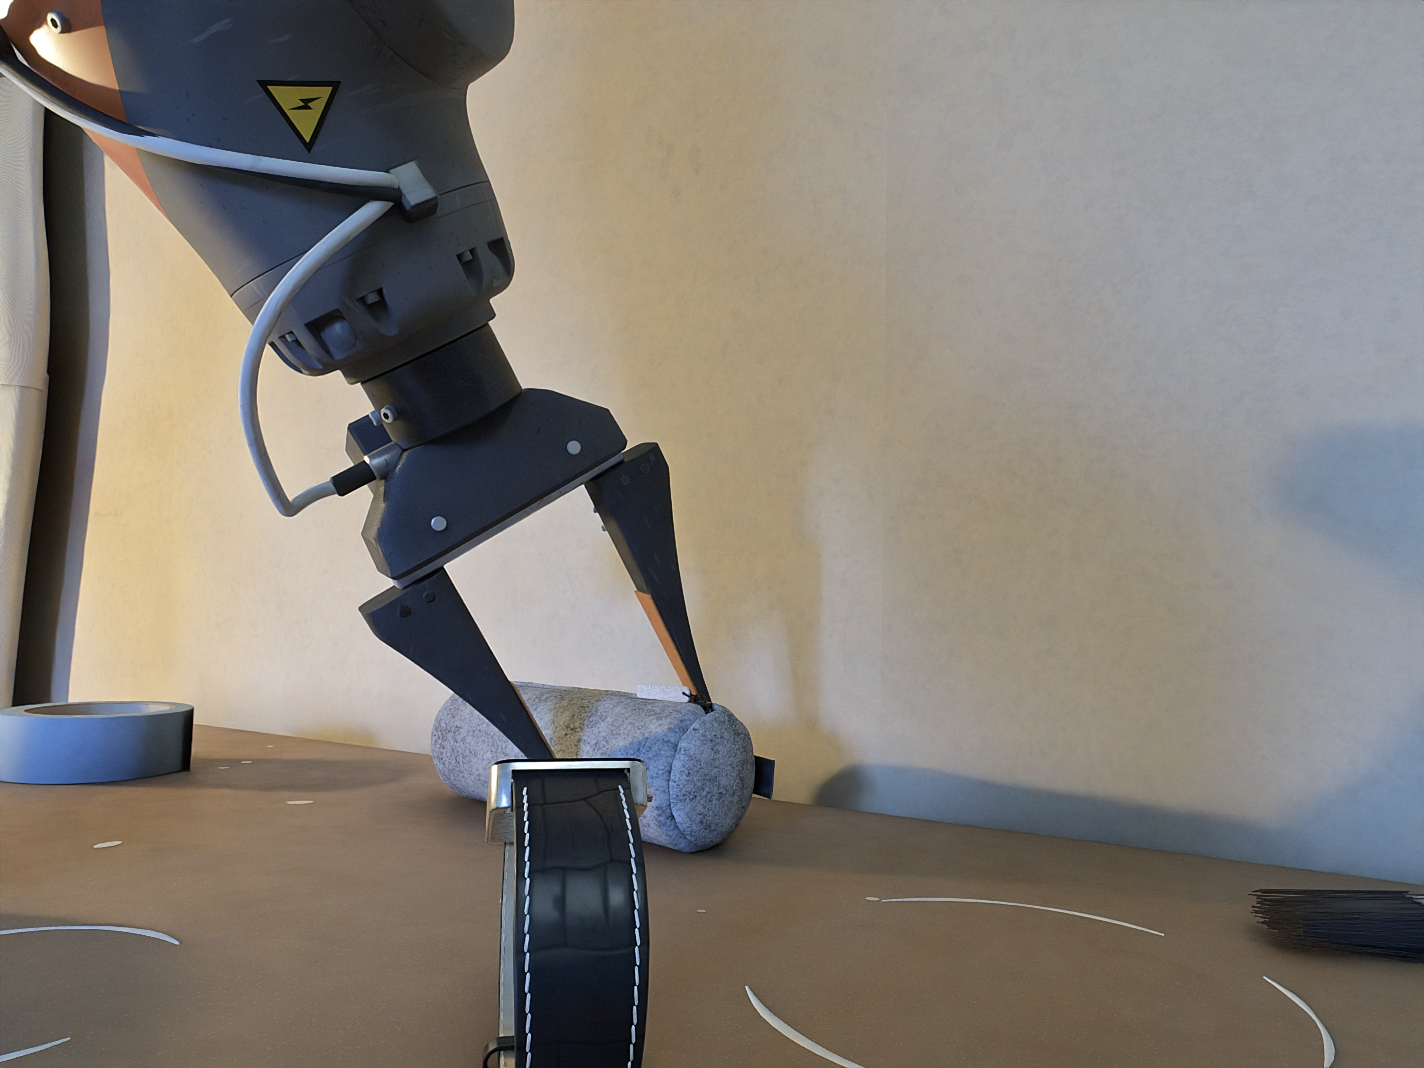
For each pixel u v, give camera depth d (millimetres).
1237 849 443
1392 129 436
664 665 605
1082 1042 235
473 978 266
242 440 837
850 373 558
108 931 296
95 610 930
